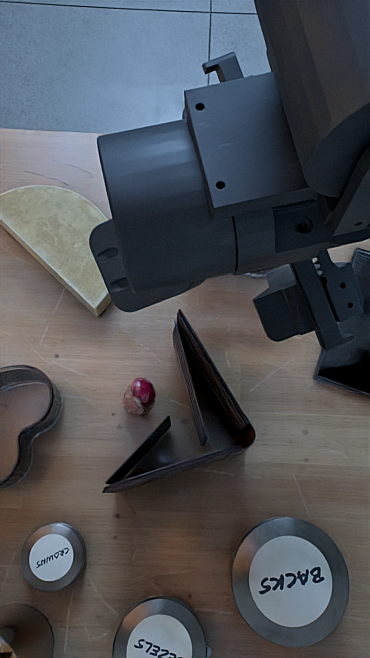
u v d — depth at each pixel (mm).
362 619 482
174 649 450
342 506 504
